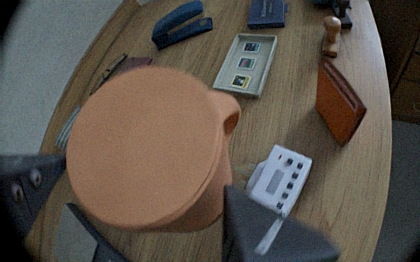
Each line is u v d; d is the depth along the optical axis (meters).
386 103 0.237
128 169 0.080
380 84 0.251
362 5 0.322
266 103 0.303
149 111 0.093
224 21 0.416
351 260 0.174
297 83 0.300
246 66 0.337
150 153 0.083
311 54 0.313
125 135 0.088
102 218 0.070
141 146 0.085
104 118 0.093
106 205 0.073
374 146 0.223
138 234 0.278
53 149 0.423
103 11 0.513
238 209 0.068
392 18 0.582
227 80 0.340
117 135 0.088
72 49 0.453
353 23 0.311
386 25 0.676
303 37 0.333
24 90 0.337
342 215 0.205
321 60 0.200
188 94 0.095
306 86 0.293
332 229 0.202
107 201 0.074
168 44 0.437
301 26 0.345
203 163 0.080
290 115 0.283
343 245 0.188
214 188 0.089
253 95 0.304
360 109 0.168
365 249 0.173
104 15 0.522
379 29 0.797
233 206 0.071
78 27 0.451
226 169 0.107
